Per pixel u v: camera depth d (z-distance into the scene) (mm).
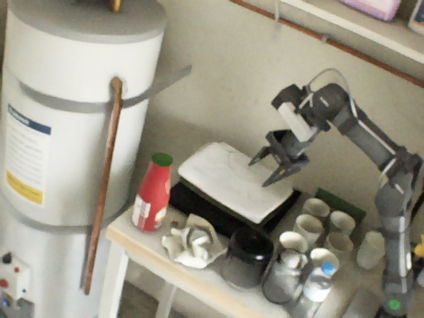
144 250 1366
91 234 1787
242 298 1311
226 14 1689
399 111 1563
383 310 1361
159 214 1388
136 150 1761
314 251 1375
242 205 1478
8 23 1447
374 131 1142
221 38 1732
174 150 2011
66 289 1901
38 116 1493
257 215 1459
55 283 1869
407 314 1383
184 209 1497
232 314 1360
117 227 1399
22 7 1379
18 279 1786
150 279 2350
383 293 1245
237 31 1696
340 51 1571
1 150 1691
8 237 1819
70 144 1538
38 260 1805
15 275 1782
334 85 1187
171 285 2142
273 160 1834
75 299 1955
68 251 1789
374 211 1737
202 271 1351
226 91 1806
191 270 1344
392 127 1593
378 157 1139
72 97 1450
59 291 1898
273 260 1418
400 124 1578
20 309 1964
